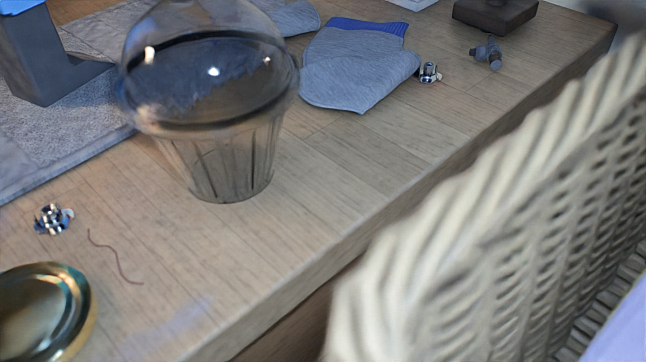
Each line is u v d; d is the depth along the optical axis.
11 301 0.255
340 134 0.360
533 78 0.404
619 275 0.294
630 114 0.190
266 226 0.299
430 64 0.405
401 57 0.396
